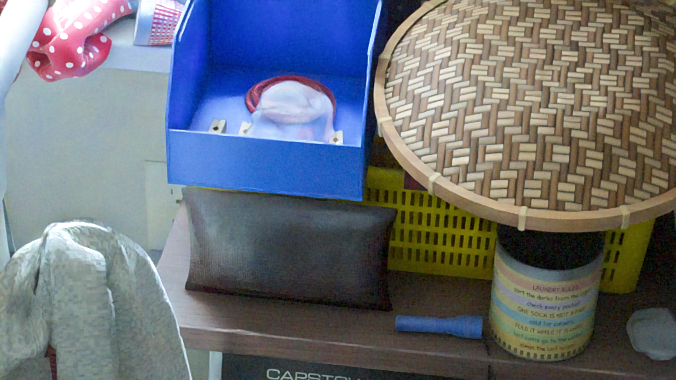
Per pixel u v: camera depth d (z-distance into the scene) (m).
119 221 1.815
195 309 1.521
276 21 1.597
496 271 1.460
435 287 1.555
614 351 1.487
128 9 1.677
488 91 1.363
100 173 1.782
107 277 1.272
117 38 1.661
